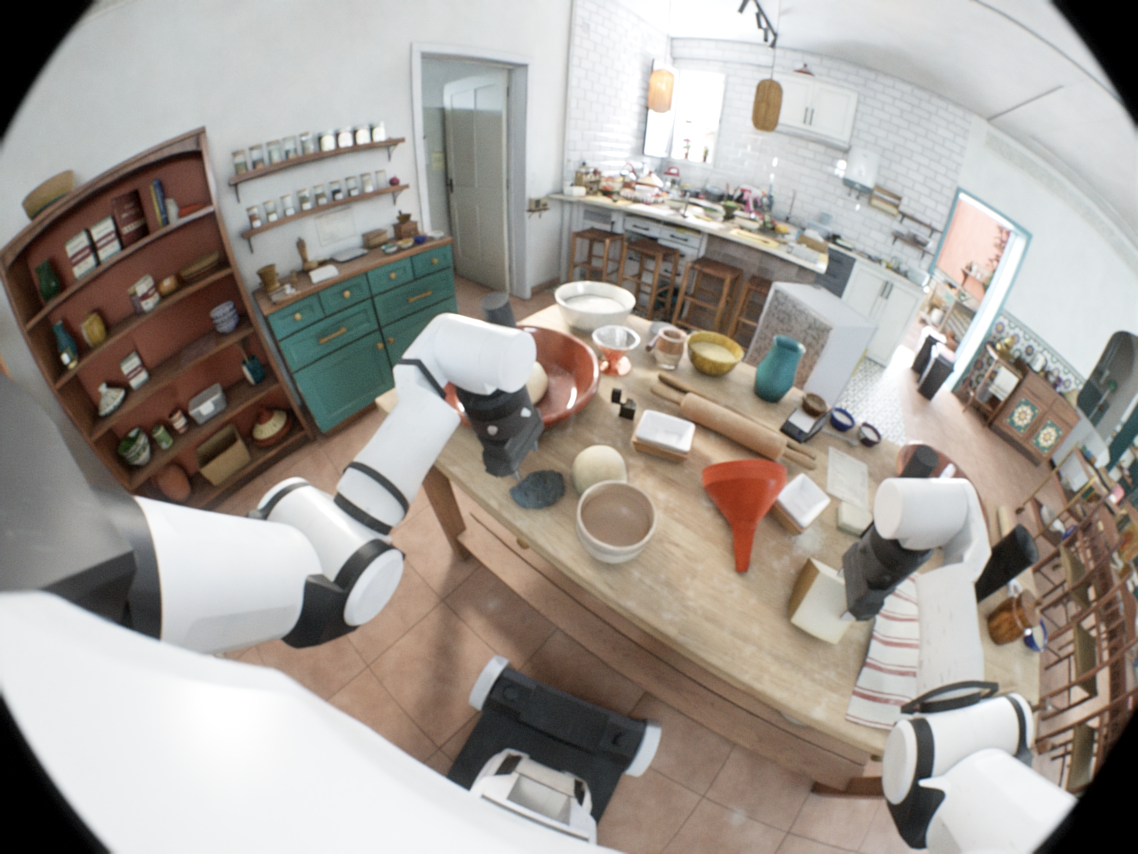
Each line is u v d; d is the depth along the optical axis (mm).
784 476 543
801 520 567
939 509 237
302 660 942
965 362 2474
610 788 666
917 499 250
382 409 814
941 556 522
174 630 78
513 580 1135
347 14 833
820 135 2254
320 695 863
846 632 441
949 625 170
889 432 2110
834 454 760
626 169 3362
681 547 582
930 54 826
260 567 151
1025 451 1928
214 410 1247
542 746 761
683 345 930
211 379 1322
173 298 847
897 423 2199
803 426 809
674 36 2536
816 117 2162
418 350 356
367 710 869
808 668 407
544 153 2489
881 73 1568
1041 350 1628
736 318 2286
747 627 470
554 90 2160
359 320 1616
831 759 618
